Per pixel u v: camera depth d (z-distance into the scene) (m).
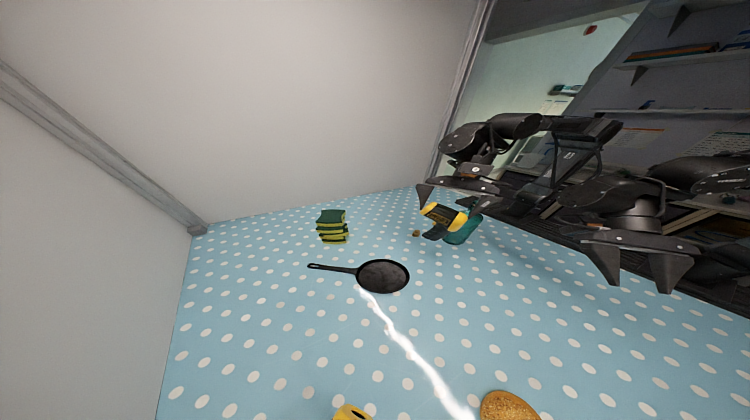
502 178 1.534
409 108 0.675
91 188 0.367
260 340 0.337
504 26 1.439
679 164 0.229
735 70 0.907
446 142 0.306
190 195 0.579
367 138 0.694
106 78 0.355
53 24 0.297
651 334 0.350
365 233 0.633
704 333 0.352
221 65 0.405
